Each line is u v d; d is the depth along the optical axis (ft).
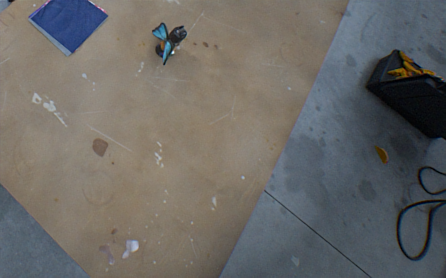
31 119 2.700
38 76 2.902
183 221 2.359
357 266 4.342
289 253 4.387
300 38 3.271
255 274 4.241
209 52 3.125
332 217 4.654
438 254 4.435
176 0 3.425
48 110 2.749
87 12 3.261
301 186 4.872
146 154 2.604
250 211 2.413
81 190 2.438
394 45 6.366
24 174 2.473
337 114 5.523
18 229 4.393
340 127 5.401
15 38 3.083
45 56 3.007
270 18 3.380
